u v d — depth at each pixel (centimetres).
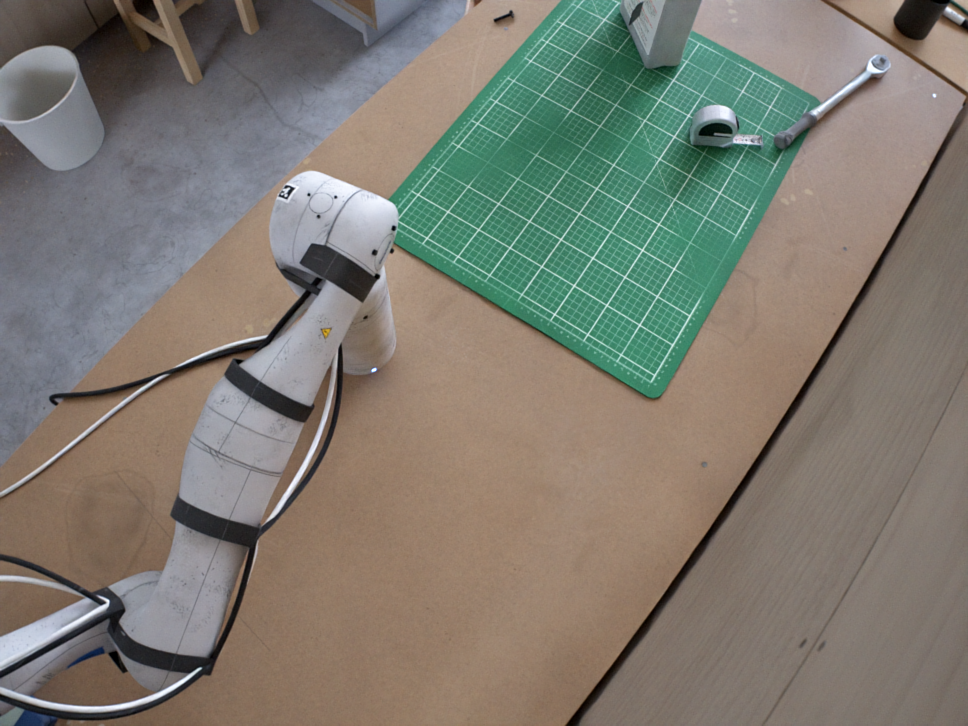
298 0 227.9
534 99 112.3
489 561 88.8
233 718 81.9
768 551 65.0
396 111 111.7
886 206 107.0
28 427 178.0
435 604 87.0
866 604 39.4
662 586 87.7
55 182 203.7
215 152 206.8
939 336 58.6
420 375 96.9
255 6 227.1
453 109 111.8
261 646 84.9
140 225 198.4
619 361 97.5
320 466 92.7
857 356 83.4
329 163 108.3
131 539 89.1
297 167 108.0
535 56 115.4
